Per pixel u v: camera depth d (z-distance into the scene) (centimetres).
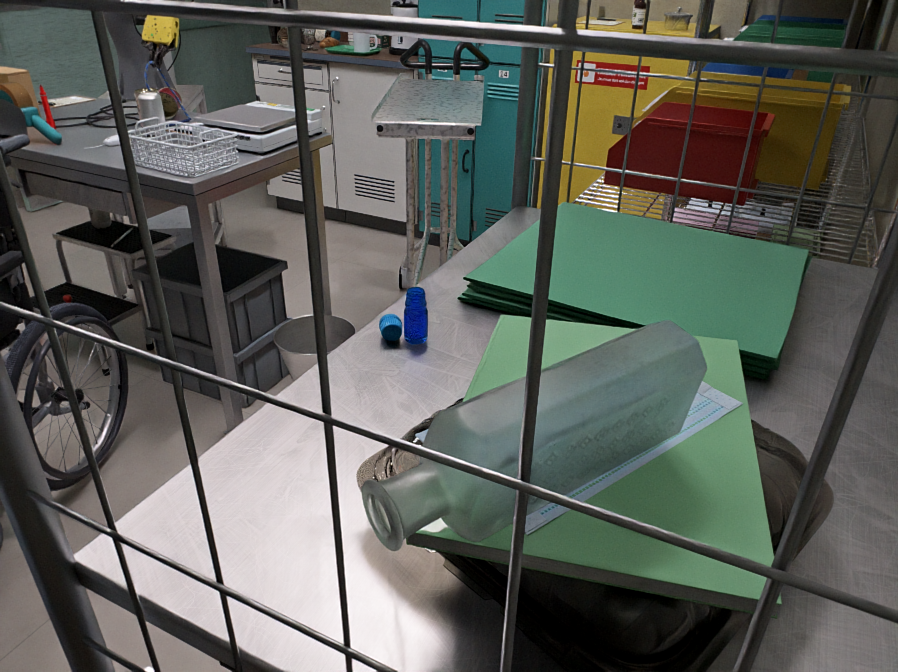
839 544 42.7
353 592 38.9
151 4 18.1
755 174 126.6
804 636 36.9
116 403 214.4
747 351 57.6
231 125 196.1
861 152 156.6
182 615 37.4
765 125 111.3
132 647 154.1
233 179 184.7
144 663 150.8
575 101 288.8
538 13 84.2
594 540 32.5
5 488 35.6
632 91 276.7
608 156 121.0
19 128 201.3
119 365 214.1
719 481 35.8
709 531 32.9
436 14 299.4
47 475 183.8
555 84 14.5
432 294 71.7
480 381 44.5
